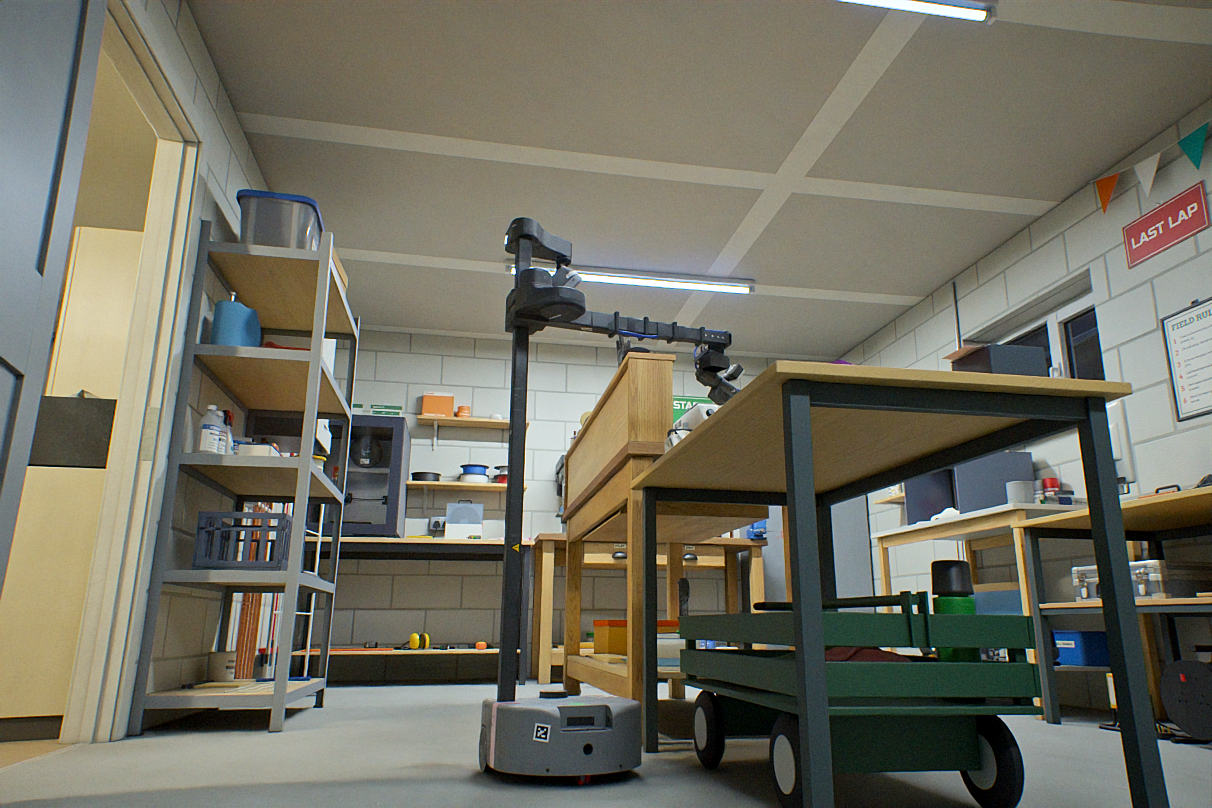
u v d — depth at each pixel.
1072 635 3.433
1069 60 3.073
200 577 2.767
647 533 2.391
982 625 1.507
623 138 3.546
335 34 2.957
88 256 3.517
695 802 1.613
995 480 4.045
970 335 4.755
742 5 2.804
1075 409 1.460
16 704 2.575
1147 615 3.402
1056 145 3.602
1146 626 3.389
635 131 3.497
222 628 3.557
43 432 2.823
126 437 2.696
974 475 4.031
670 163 3.729
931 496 4.486
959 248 4.558
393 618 5.420
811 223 4.274
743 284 4.937
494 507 5.713
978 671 1.484
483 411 5.862
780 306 5.361
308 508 4.839
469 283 5.033
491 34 2.946
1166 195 3.468
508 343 6.020
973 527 3.696
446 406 5.724
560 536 5.097
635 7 2.815
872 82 3.189
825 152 3.648
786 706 1.471
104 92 3.299
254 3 2.819
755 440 1.817
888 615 1.479
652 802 1.610
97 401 2.878
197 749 2.321
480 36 2.957
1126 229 3.657
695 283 4.921
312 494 3.684
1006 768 1.505
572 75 3.154
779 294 5.168
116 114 3.435
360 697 4.041
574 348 6.106
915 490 4.477
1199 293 3.286
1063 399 1.460
